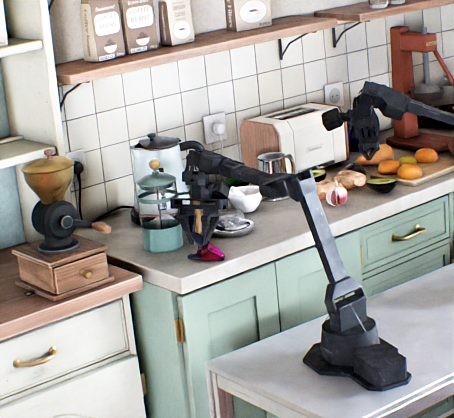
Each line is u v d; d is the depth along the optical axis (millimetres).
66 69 2953
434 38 3558
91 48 3011
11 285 2744
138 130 3266
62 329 2663
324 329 2553
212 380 2643
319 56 3687
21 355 2598
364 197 3194
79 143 3140
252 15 3355
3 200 3005
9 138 2913
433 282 2992
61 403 2665
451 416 3664
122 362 2767
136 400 2814
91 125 3156
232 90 3470
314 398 2405
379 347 2497
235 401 2908
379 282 3225
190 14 3198
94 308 2715
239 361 2625
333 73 3742
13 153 2781
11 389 2594
